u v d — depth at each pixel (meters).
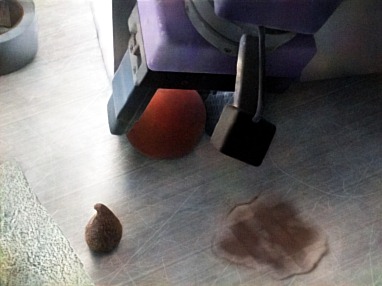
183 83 0.543
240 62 0.486
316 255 0.832
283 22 0.478
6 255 0.823
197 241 0.841
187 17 0.514
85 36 1.061
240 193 0.886
